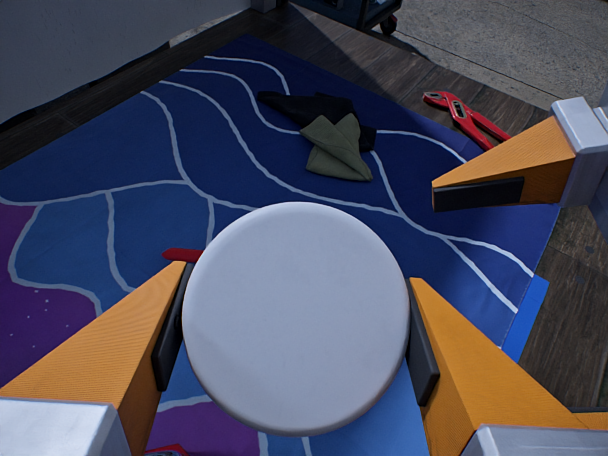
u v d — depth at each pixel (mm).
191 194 491
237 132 567
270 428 96
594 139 134
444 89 673
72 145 527
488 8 2646
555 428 70
